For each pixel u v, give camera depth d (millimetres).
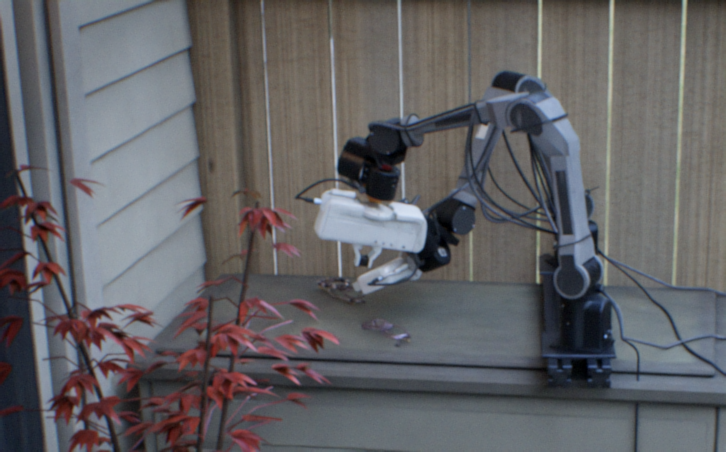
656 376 2782
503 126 2654
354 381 2818
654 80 3235
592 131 3289
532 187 3349
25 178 2586
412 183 3384
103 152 2843
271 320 3061
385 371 2816
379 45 3293
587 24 3216
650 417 2792
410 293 3224
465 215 3018
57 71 2639
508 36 3248
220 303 3168
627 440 2810
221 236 3442
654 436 2800
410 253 2989
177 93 3236
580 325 2725
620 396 2755
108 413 2215
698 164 3279
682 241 3339
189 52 3319
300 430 2896
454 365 2836
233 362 2442
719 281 3357
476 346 2905
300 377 2831
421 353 2870
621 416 2799
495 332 2982
